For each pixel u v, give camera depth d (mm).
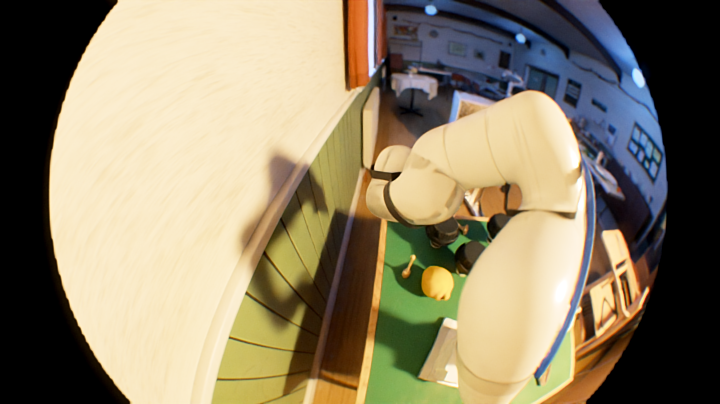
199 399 82
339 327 950
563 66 2296
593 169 949
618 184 1082
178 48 104
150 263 114
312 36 438
